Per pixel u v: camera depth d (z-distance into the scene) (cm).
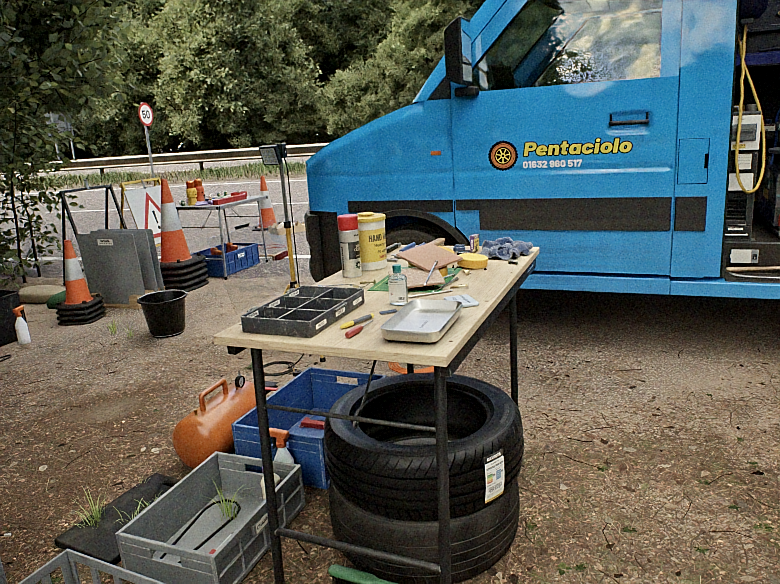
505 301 178.5
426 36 2908.6
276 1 3606.2
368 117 2975.4
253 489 221.5
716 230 299.5
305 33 3888.3
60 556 167.9
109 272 497.4
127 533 183.0
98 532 203.5
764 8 290.3
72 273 457.8
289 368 345.8
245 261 615.2
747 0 286.8
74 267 458.3
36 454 265.0
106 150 3559.9
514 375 233.9
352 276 198.3
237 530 178.1
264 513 190.8
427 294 171.6
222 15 2903.9
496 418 182.0
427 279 176.4
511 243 220.4
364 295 176.3
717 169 292.5
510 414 183.6
